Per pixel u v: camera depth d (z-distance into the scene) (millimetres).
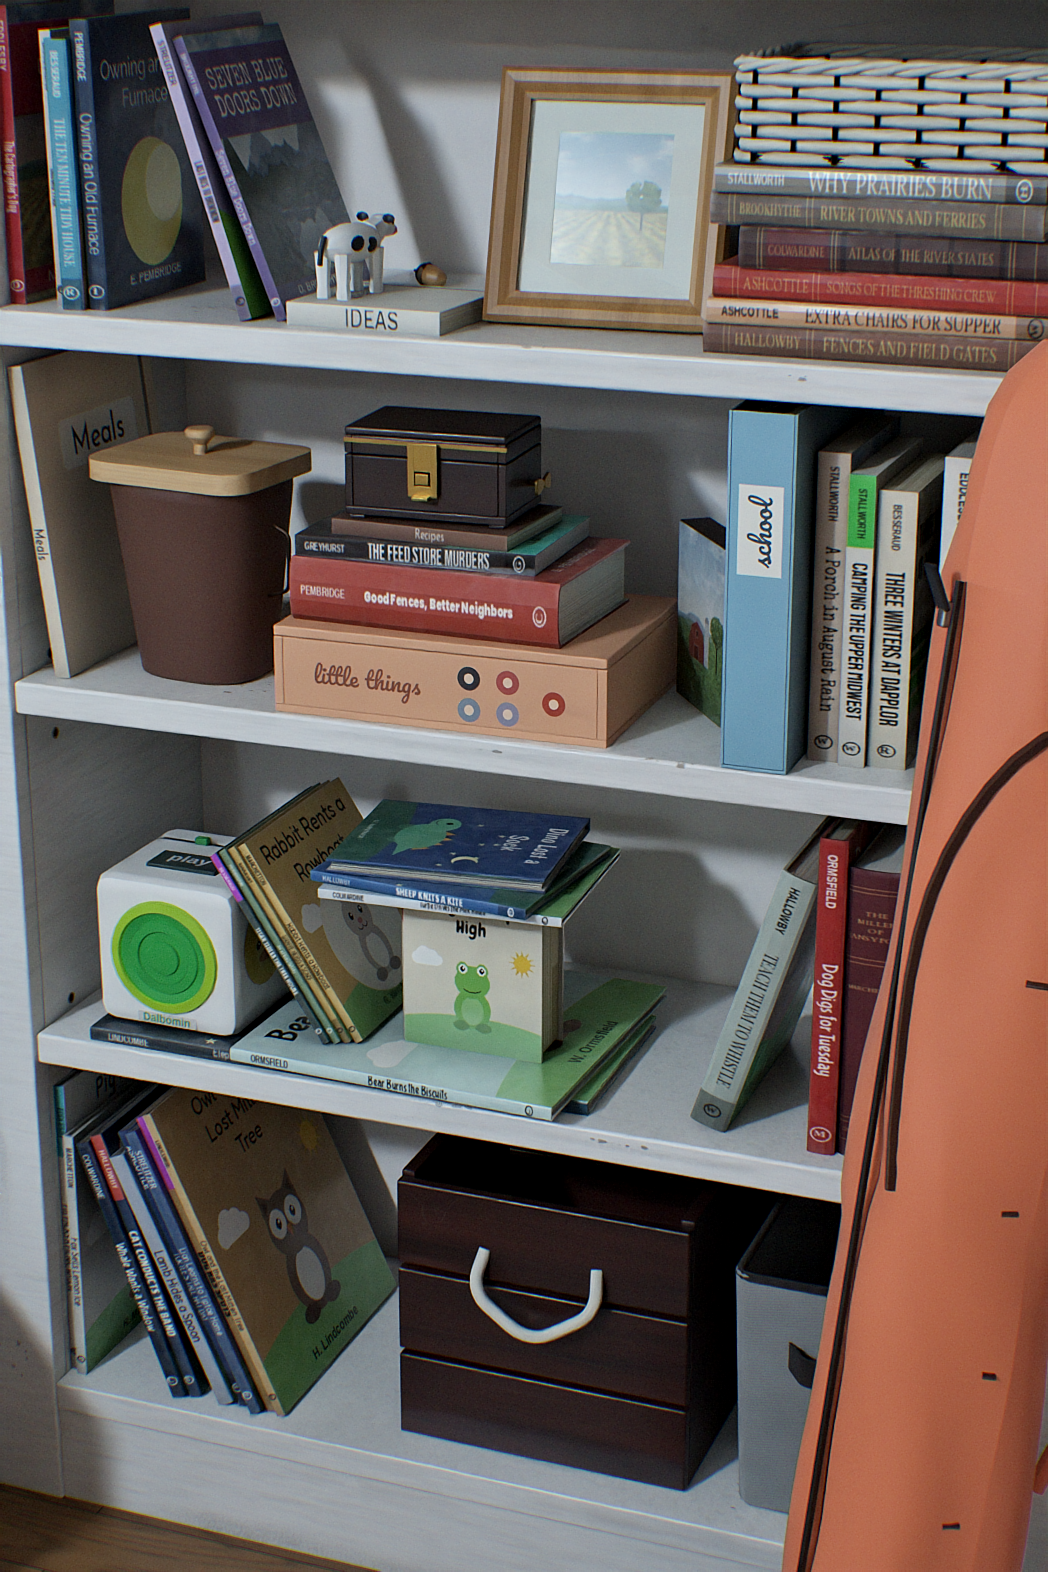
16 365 1948
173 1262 2139
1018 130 1639
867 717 1805
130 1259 2145
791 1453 1998
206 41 1851
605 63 1990
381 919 2115
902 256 1683
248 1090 2037
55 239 1906
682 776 1826
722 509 2064
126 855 2200
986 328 1679
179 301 1945
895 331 1700
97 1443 2202
